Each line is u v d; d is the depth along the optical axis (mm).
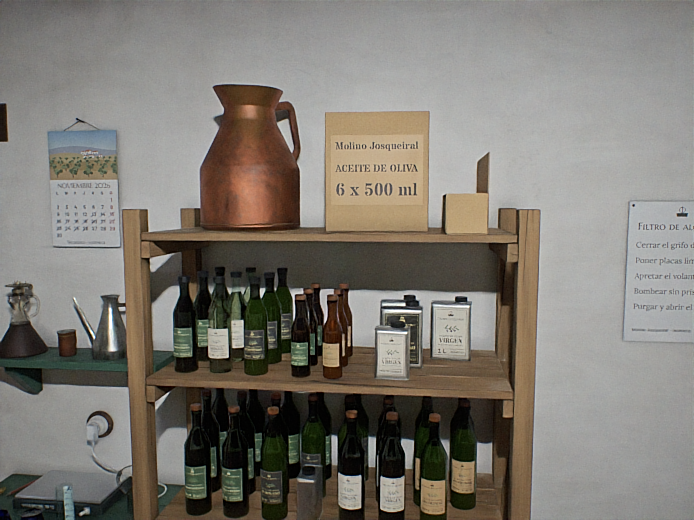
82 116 1959
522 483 1468
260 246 1927
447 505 1699
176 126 1924
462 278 1856
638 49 1728
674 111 1732
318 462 1713
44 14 1942
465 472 1656
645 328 1796
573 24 1743
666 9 1707
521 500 1473
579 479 1872
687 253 1760
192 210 1890
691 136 1733
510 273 1785
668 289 1777
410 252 1869
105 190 1958
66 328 2042
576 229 1801
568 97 1766
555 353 1843
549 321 1836
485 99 1796
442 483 1546
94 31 1927
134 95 1931
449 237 1432
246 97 1593
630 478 1851
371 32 1820
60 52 1948
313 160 1879
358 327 1912
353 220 1574
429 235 1437
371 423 1937
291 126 1813
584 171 1781
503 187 1815
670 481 1837
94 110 1952
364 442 1825
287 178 1612
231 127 1601
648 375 1815
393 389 1486
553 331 1838
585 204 1790
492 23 1772
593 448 1857
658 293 1782
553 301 1829
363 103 1843
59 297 2034
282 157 1610
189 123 1918
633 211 1768
